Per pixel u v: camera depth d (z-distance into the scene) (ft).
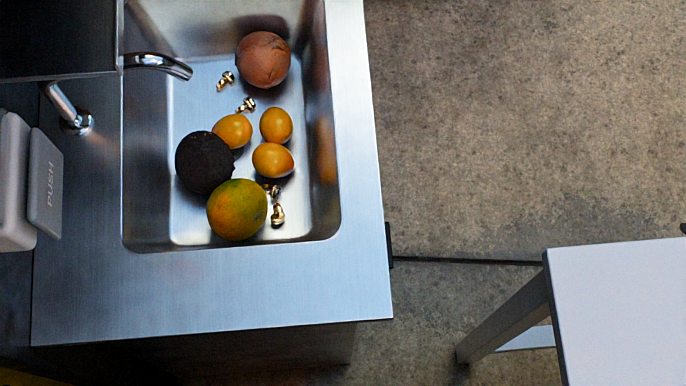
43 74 2.538
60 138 3.098
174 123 3.533
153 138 3.377
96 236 2.981
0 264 2.653
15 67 2.544
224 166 3.268
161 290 2.922
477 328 4.730
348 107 3.148
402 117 6.193
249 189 3.194
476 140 6.141
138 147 3.226
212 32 3.503
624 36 6.423
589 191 6.026
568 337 2.935
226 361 4.892
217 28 3.485
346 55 3.216
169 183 3.443
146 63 2.664
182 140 3.323
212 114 3.547
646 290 2.991
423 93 6.256
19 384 5.141
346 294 2.924
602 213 5.974
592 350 2.922
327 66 3.225
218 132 3.387
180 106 3.557
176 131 3.521
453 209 5.973
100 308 2.901
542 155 6.109
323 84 3.289
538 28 6.437
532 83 6.290
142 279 2.934
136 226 3.109
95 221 2.999
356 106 3.149
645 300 2.979
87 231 2.987
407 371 5.613
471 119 6.193
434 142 6.133
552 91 6.271
